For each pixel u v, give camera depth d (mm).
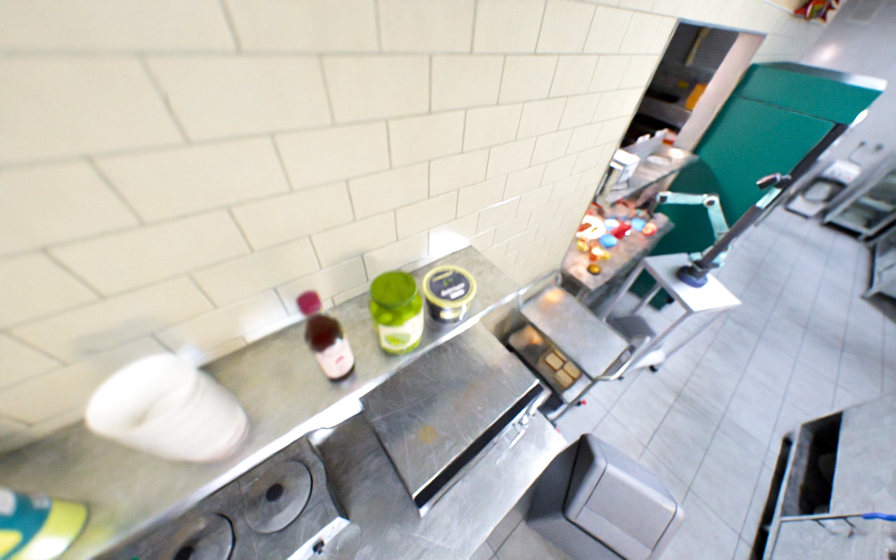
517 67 665
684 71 4999
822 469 1802
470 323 781
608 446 1318
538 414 1174
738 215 2130
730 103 1928
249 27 361
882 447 1468
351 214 620
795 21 1748
